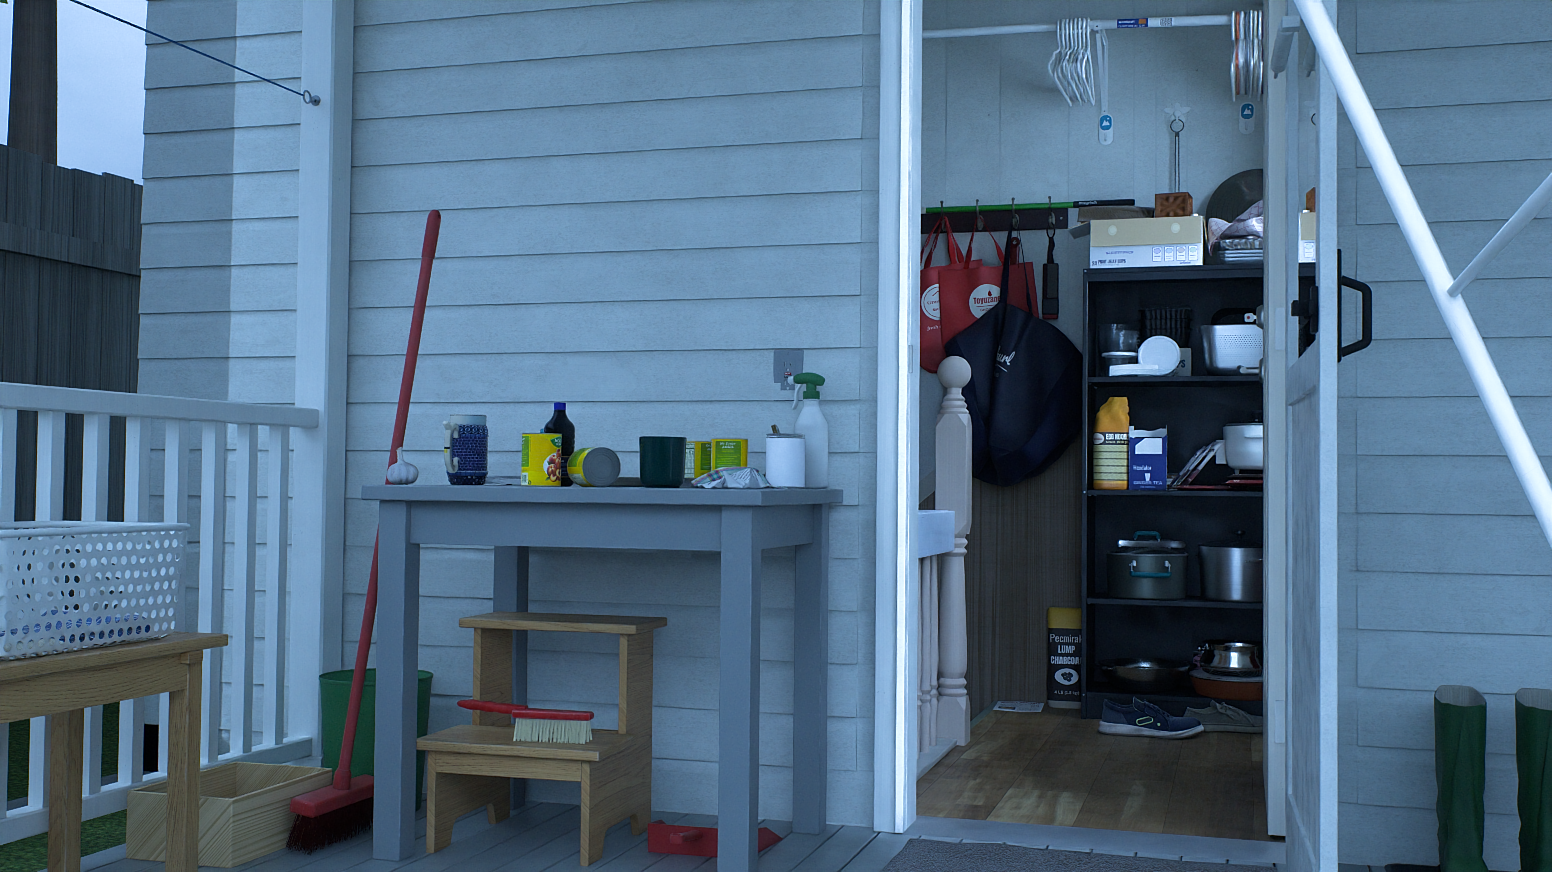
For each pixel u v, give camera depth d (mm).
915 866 2922
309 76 3670
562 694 3535
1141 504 5149
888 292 3310
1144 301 5168
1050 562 5245
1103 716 4606
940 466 4417
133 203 5462
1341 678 3058
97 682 2474
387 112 3718
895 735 3274
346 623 3706
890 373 3303
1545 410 2966
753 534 2802
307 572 3627
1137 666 5008
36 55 8051
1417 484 3026
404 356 3688
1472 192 3014
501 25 3641
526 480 2925
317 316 3642
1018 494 5284
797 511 3154
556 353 3573
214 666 3278
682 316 3484
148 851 2968
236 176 3842
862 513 3352
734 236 3452
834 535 3363
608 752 2988
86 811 2902
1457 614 2996
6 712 2291
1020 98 5328
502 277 3617
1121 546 4934
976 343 5203
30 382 4993
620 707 3155
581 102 3570
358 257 3727
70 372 5164
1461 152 3021
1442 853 2801
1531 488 857
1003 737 4521
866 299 3365
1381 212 3060
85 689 2448
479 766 3029
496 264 3625
